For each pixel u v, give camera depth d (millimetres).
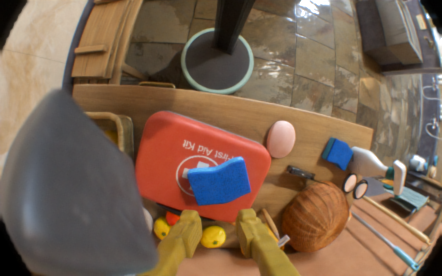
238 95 1113
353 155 396
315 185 406
